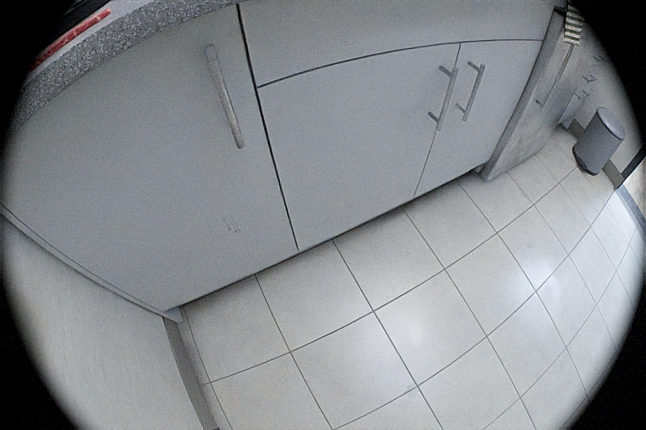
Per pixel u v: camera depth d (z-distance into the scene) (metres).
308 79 0.410
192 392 0.717
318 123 0.496
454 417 0.703
